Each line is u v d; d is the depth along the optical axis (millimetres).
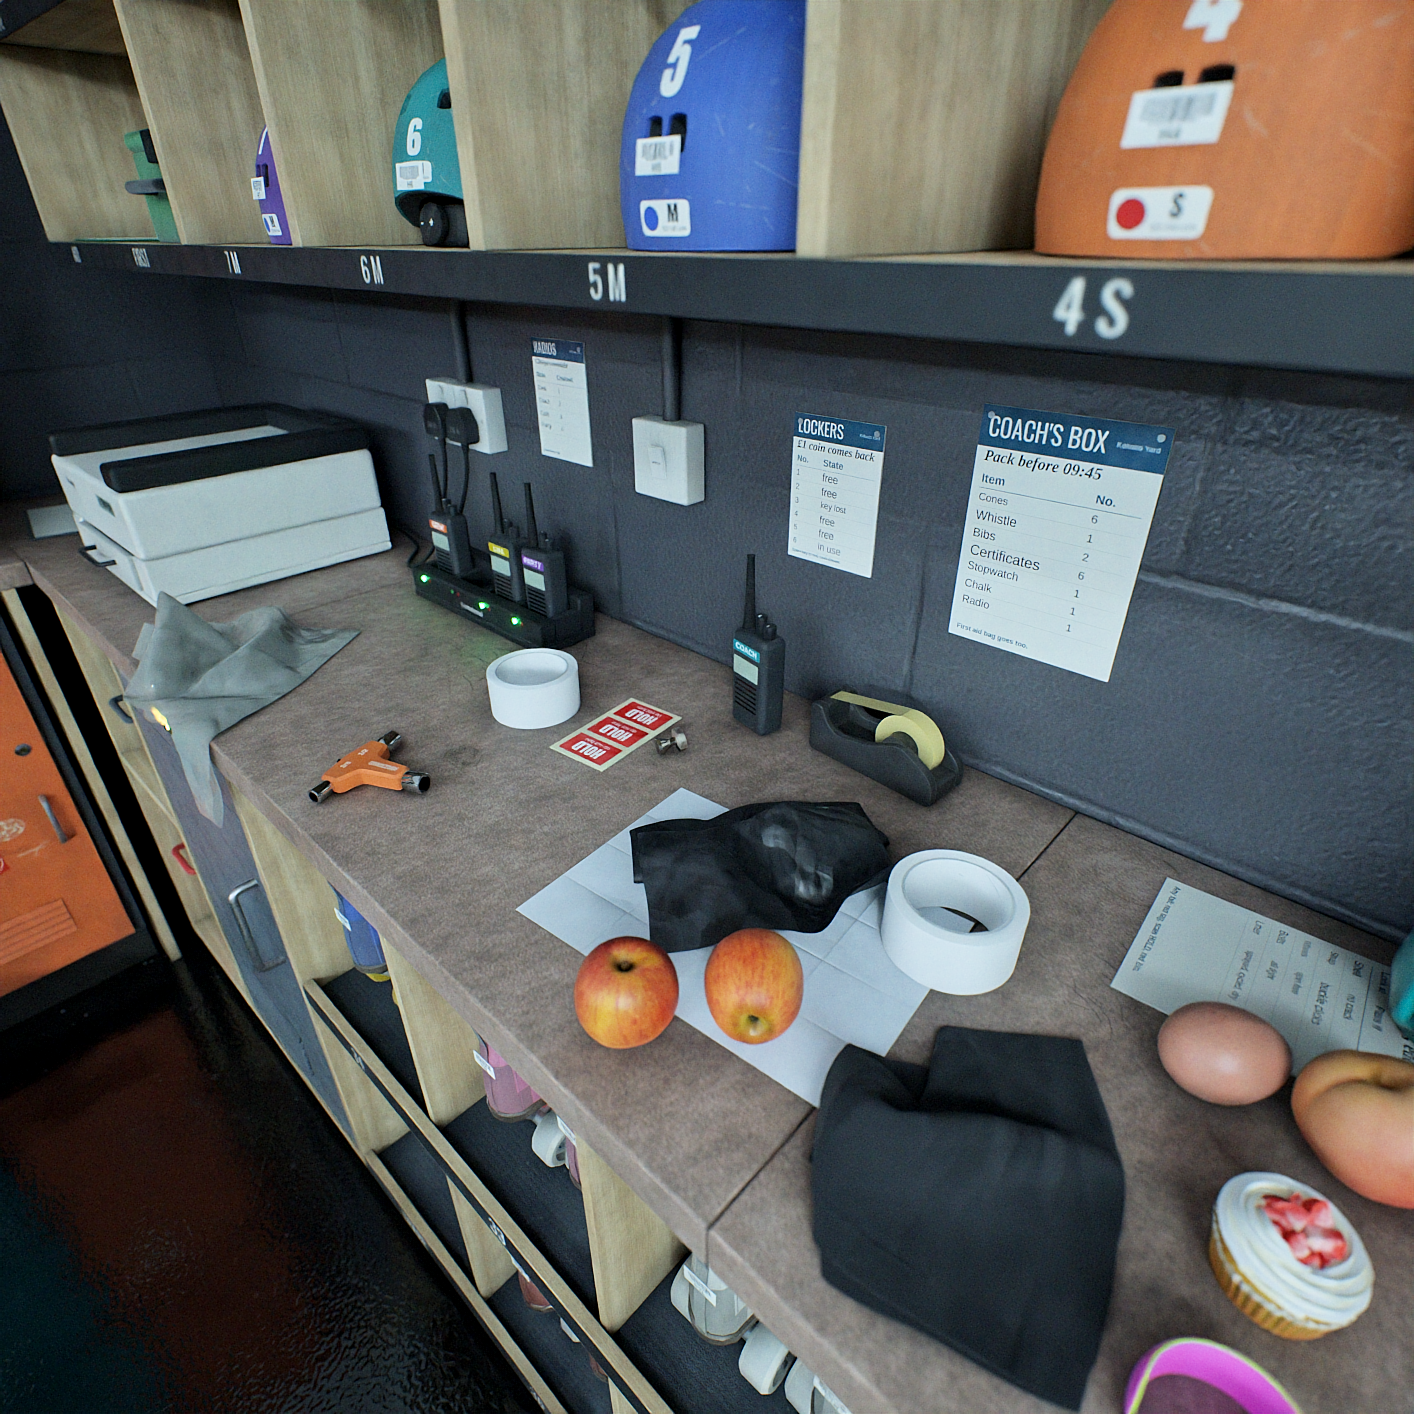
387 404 1379
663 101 481
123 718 1368
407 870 704
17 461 1666
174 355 1798
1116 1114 507
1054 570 701
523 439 1154
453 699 959
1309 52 299
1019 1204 447
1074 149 365
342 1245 1289
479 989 593
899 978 599
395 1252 1279
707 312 449
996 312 346
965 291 352
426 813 772
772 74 455
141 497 1113
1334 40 296
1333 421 540
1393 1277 428
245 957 1417
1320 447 550
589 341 991
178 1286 1240
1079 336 328
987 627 765
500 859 715
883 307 380
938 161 436
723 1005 522
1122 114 341
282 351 1579
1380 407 522
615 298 492
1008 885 613
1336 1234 399
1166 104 323
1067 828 748
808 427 818
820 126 374
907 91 399
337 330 1402
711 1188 469
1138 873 696
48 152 1212
